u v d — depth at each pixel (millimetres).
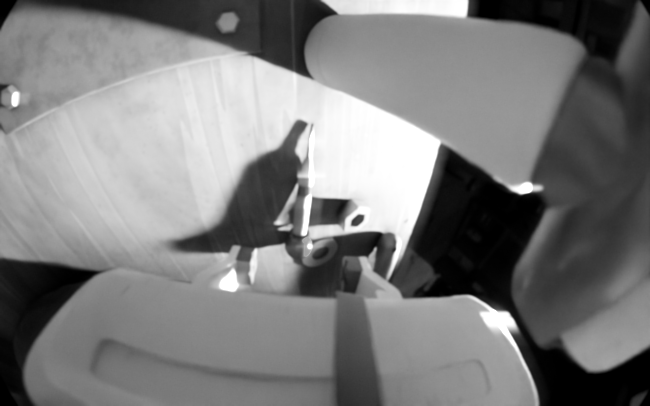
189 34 96
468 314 93
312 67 137
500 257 3072
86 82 78
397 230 349
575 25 587
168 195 153
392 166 255
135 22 77
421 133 246
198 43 101
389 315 91
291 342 73
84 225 124
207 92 128
